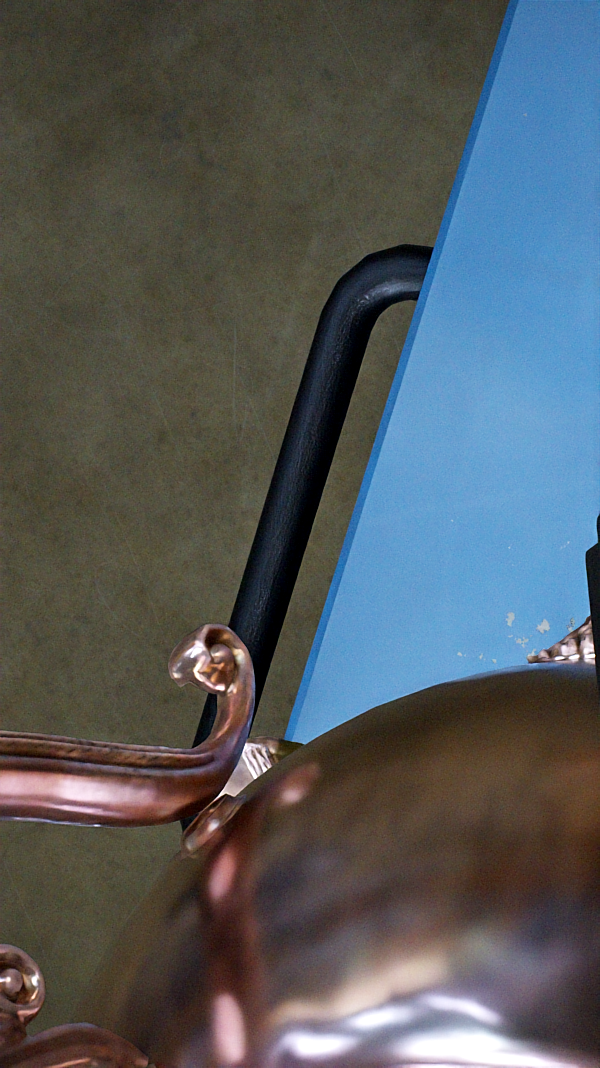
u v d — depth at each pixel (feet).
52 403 4.922
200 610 4.878
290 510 1.748
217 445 4.823
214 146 4.748
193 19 4.729
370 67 4.632
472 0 4.556
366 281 1.708
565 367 1.467
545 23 1.445
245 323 4.773
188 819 1.803
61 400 4.915
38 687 5.010
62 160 4.850
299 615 4.814
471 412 1.488
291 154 4.702
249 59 4.704
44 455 4.941
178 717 4.922
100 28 4.790
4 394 4.952
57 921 5.064
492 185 1.467
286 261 4.732
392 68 4.619
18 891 5.083
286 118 4.696
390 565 1.516
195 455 4.840
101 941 5.038
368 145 4.652
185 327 4.813
